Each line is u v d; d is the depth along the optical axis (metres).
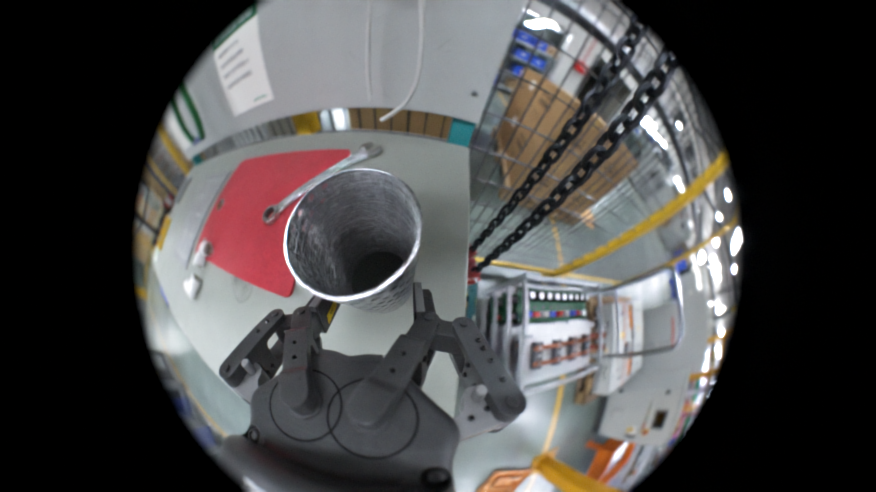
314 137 0.236
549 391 0.889
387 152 0.238
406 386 0.051
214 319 0.089
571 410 0.810
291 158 0.204
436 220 0.204
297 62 0.098
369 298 0.062
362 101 0.198
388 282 0.060
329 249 0.107
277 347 0.065
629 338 0.849
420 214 0.073
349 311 0.150
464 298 0.175
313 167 0.202
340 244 0.121
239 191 0.162
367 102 0.201
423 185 0.222
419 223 0.071
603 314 0.986
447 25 0.090
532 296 0.530
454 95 0.190
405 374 0.051
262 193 0.171
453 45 0.117
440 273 0.181
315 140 0.232
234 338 0.096
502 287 0.630
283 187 0.181
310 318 0.076
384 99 0.199
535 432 0.730
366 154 0.218
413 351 0.062
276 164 0.195
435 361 0.146
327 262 0.105
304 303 0.142
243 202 0.158
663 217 0.302
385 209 0.109
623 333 0.831
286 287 0.139
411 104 0.209
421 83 0.175
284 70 0.100
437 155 0.252
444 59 0.138
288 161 0.201
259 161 0.192
